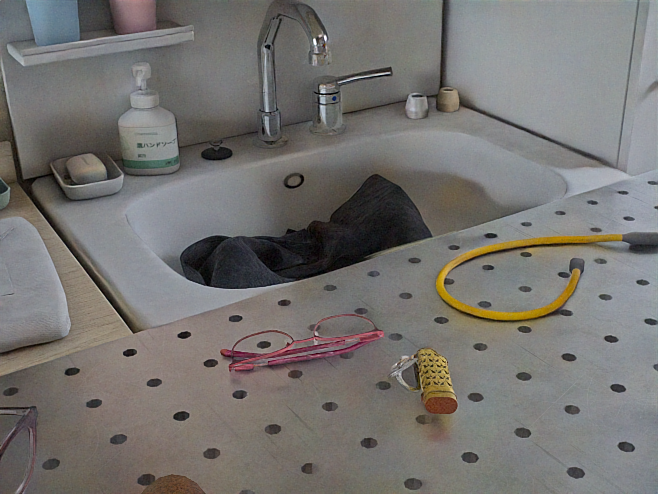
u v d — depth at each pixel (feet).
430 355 2.441
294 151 4.668
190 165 4.520
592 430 2.220
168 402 2.350
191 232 4.440
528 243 3.090
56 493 2.053
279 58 4.840
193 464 2.133
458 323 2.670
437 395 2.236
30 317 3.030
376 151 4.863
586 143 4.591
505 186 4.696
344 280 2.913
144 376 2.456
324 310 2.749
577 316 2.693
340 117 4.881
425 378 2.325
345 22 4.962
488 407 2.308
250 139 4.838
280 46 4.816
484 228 3.235
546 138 4.834
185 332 2.658
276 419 2.279
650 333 2.604
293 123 5.040
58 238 3.809
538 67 4.755
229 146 4.749
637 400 2.324
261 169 4.552
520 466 2.108
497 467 2.106
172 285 3.432
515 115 5.003
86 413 2.315
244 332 2.646
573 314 2.704
